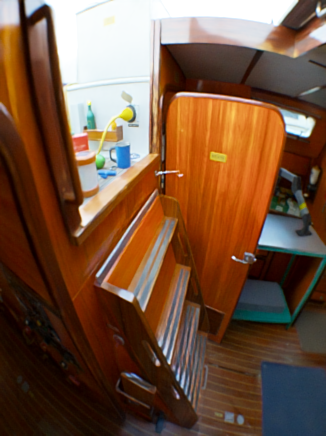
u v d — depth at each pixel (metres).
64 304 0.408
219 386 1.272
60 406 1.077
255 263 1.942
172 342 0.774
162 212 1.042
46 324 0.530
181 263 1.162
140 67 0.835
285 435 0.862
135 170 0.736
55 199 0.355
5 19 0.162
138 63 0.829
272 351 1.439
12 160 0.237
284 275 1.800
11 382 1.092
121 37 0.796
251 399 1.151
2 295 0.861
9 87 0.208
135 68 0.845
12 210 0.293
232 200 0.986
